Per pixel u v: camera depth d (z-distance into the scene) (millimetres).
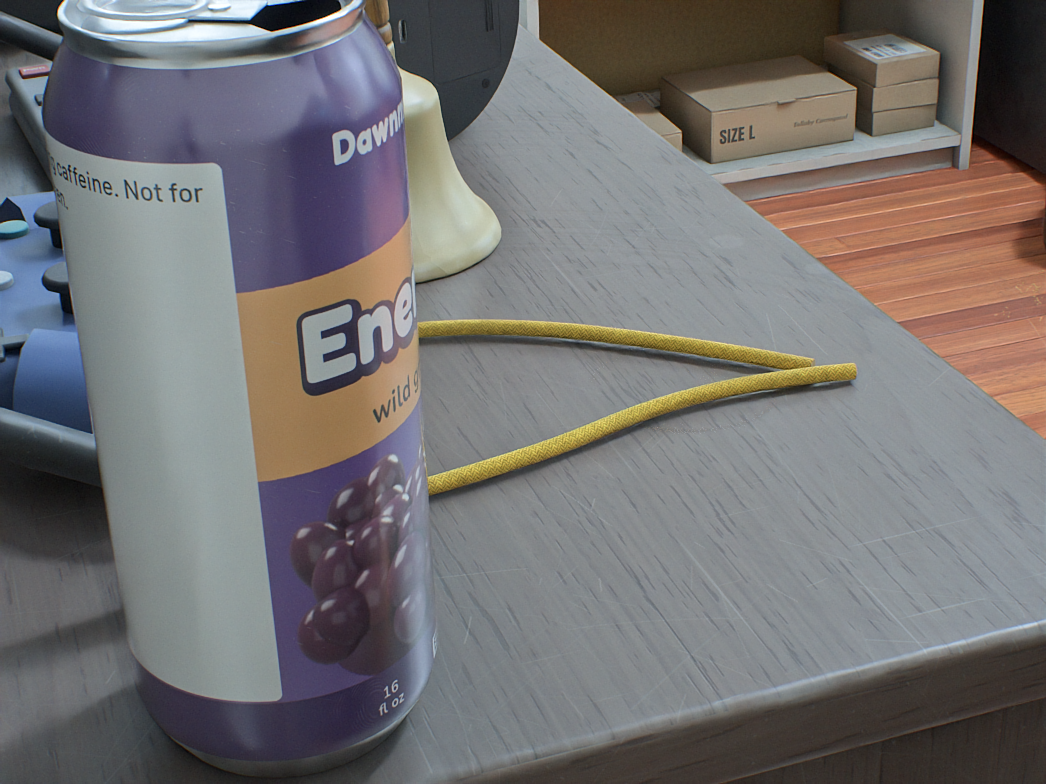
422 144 589
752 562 436
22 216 549
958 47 2782
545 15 2944
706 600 422
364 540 345
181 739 366
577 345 544
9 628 422
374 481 342
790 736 395
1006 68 2813
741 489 467
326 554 341
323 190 310
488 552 444
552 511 460
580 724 383
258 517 333
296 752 360
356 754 372
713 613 418
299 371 322
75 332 481
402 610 361
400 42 672
